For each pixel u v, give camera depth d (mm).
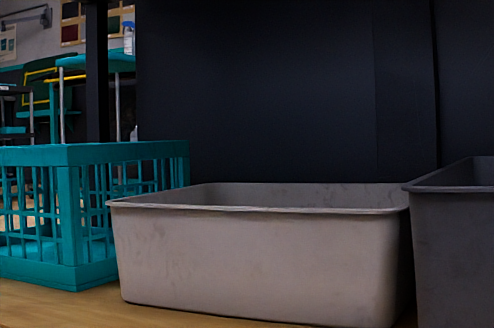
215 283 670
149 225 703
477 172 932
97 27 1357
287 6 1267
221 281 667
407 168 1123
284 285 632
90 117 1375
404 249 621
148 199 815
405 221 617
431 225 479
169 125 1425
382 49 1136
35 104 5587
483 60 1077
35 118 5747
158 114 1439
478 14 1076
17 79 5945
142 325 644
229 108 1346
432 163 1099
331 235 604
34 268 825
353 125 1211
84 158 810
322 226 608
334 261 605
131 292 726
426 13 1089
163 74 1428
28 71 5703
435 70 1101
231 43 1336
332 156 1235
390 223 580
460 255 469
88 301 742
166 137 1431
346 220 596
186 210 678
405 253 629
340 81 1219
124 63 3237
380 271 585
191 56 1388
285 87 1279
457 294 474
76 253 791
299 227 619
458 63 1101
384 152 1144
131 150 902
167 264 697
